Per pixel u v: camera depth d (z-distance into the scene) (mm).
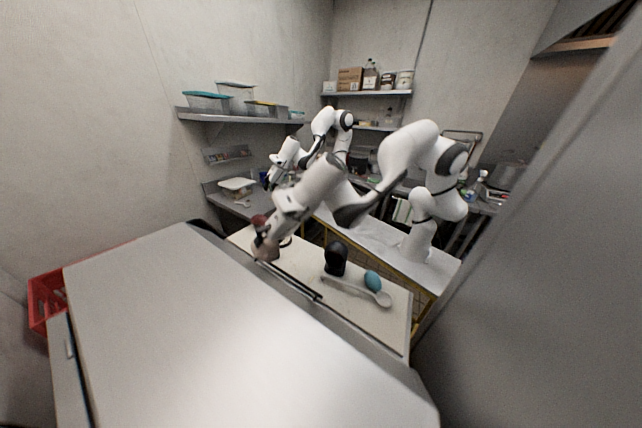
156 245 516
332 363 288
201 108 1062
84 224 796
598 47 1097
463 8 1400
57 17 610
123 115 805
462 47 1487
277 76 1500
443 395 359
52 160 680
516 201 329
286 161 931
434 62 1618
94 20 673
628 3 956
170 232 575
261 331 325
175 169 1043
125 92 791
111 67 739
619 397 135
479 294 349
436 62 1610
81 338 299
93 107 728
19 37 566
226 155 1240
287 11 1404
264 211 1076
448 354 390
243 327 329
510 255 299
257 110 1423
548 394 181
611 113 209
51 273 699
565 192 235
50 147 668
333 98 2180
